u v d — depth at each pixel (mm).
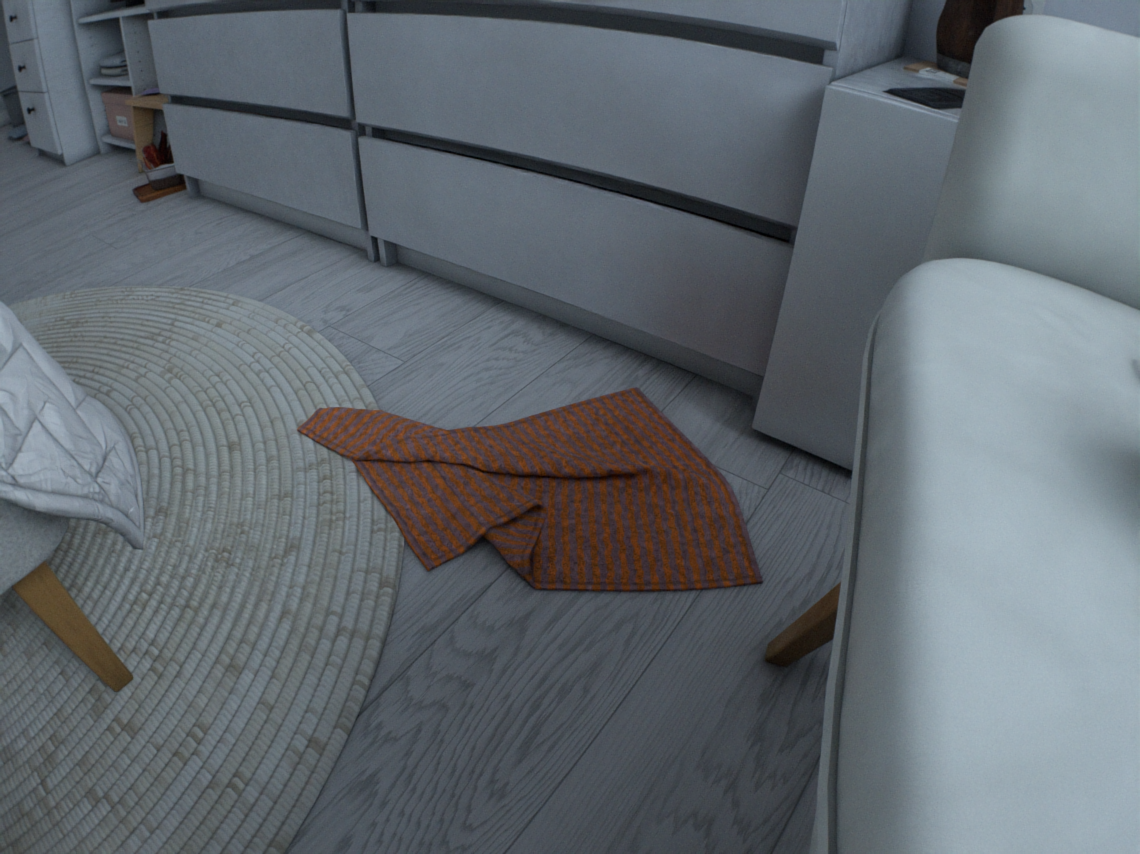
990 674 140
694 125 785
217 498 804
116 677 573
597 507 825
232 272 1297
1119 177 300
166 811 497
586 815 539
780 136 732
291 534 768
